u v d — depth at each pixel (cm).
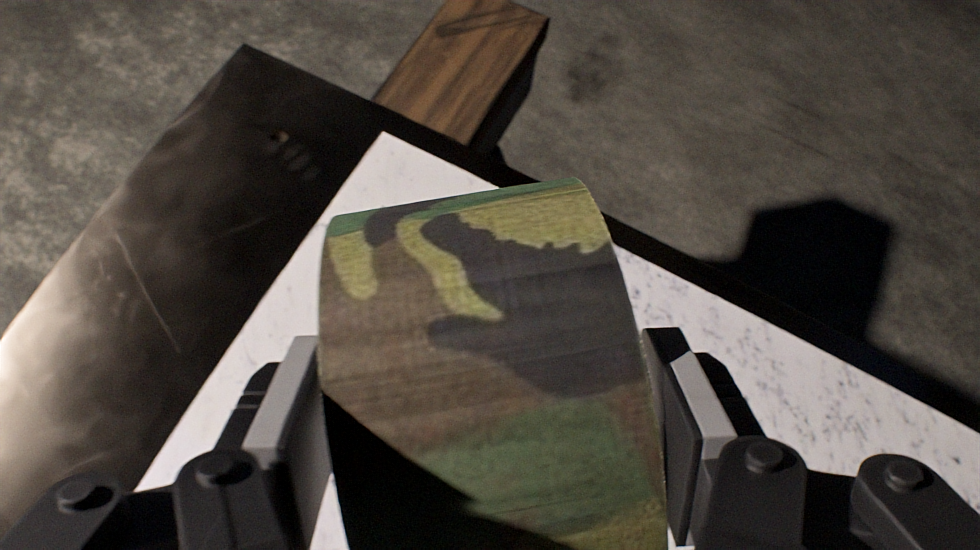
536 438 11.3
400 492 11.2
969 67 149.7
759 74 142.1
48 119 126.1
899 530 7.8
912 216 130.8
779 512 8.2
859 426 46.0
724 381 12.0
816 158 134.4
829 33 149.1
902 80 145.5
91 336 45.1
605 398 11.4
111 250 47.7
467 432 11.3
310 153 52.0
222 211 49.6
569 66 138.8
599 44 141.7
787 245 125.8
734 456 9.3
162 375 44.5
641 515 11.4
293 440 10.3
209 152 51.5
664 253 50.7
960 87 146.6
